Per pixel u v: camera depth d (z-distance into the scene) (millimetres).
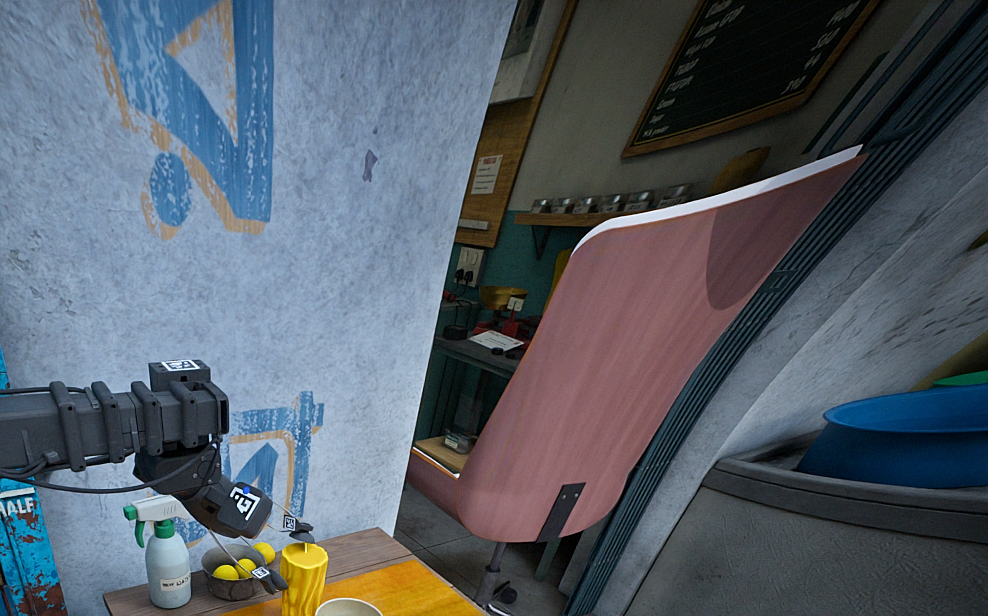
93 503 870
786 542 1664
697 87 2013
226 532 701
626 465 1503
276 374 891
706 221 1115
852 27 1824
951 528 1496
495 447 1374
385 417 1044
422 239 879
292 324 856
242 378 868
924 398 1724
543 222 2257
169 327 776
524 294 2369
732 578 1779
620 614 2098
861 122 1511
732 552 1761
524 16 2346
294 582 809
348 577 1000
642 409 1370
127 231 693
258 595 945
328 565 1027
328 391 954
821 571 1633
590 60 2236
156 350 785
